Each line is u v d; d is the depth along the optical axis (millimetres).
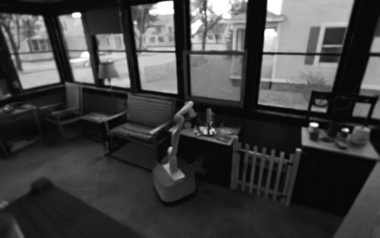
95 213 425
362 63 1938
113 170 2901
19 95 3664
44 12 3870
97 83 3992
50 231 386
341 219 2029
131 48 3268
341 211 2005
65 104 4515
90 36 3651
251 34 2322
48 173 2862
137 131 3069
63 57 4256
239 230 1950
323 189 2015
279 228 1957
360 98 1938
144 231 1965
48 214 425
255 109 2632
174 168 2338
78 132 4118
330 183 1960
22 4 3545
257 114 2583
